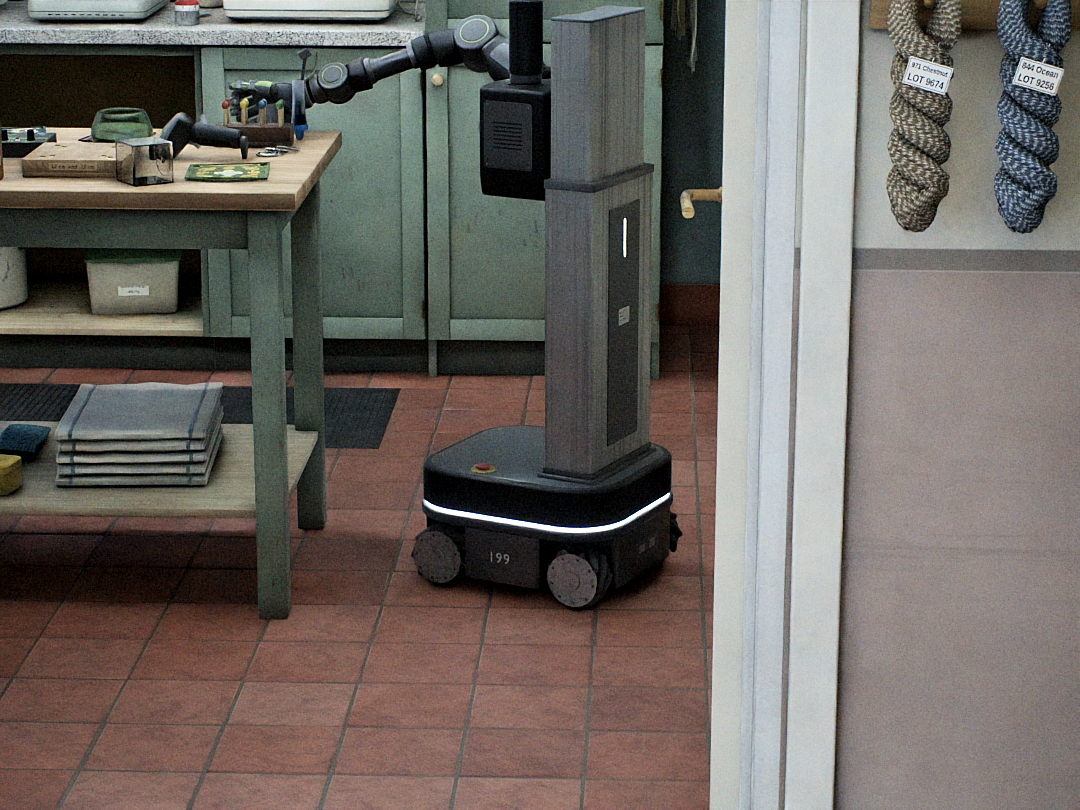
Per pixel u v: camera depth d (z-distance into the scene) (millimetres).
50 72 7190
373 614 5045
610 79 4922
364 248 6694
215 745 4422
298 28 6569
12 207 4776
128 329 6790
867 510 2886
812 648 2916
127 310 6949
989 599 2908
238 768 4322
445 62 5342
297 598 5136
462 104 6585
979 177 2782
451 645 4883
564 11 6514
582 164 4899
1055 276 2808
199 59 6592
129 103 7205
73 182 4837
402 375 6811
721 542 3033
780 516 2891
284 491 4949
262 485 4944
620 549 5067
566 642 4902
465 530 5118
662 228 7283
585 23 4827
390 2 6685
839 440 2851
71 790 4236
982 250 2803
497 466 5149
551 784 4265
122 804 4184
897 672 2935
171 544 5457
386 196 6655
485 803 4191
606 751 4400
